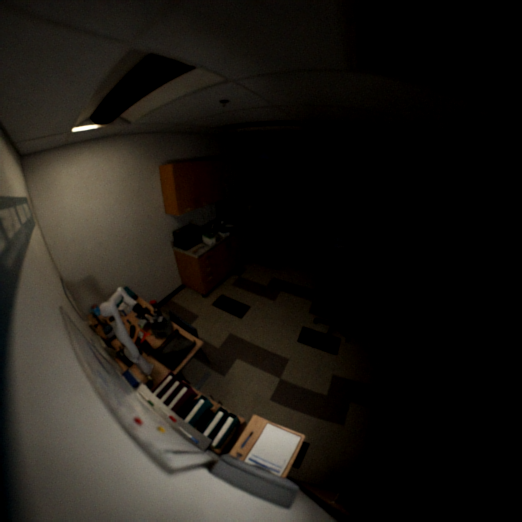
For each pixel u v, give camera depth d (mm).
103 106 625
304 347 2247
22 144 381
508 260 1193
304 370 1953
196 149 2527
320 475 851
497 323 1119
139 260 2209
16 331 109
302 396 1661
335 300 2352
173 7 128
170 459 237
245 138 3438
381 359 1962
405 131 1009
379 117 922
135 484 89
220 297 3055
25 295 201
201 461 365
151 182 2038
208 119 1546
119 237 1841
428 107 459
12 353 78
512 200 1007
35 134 390
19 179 415
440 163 1593
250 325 2569
